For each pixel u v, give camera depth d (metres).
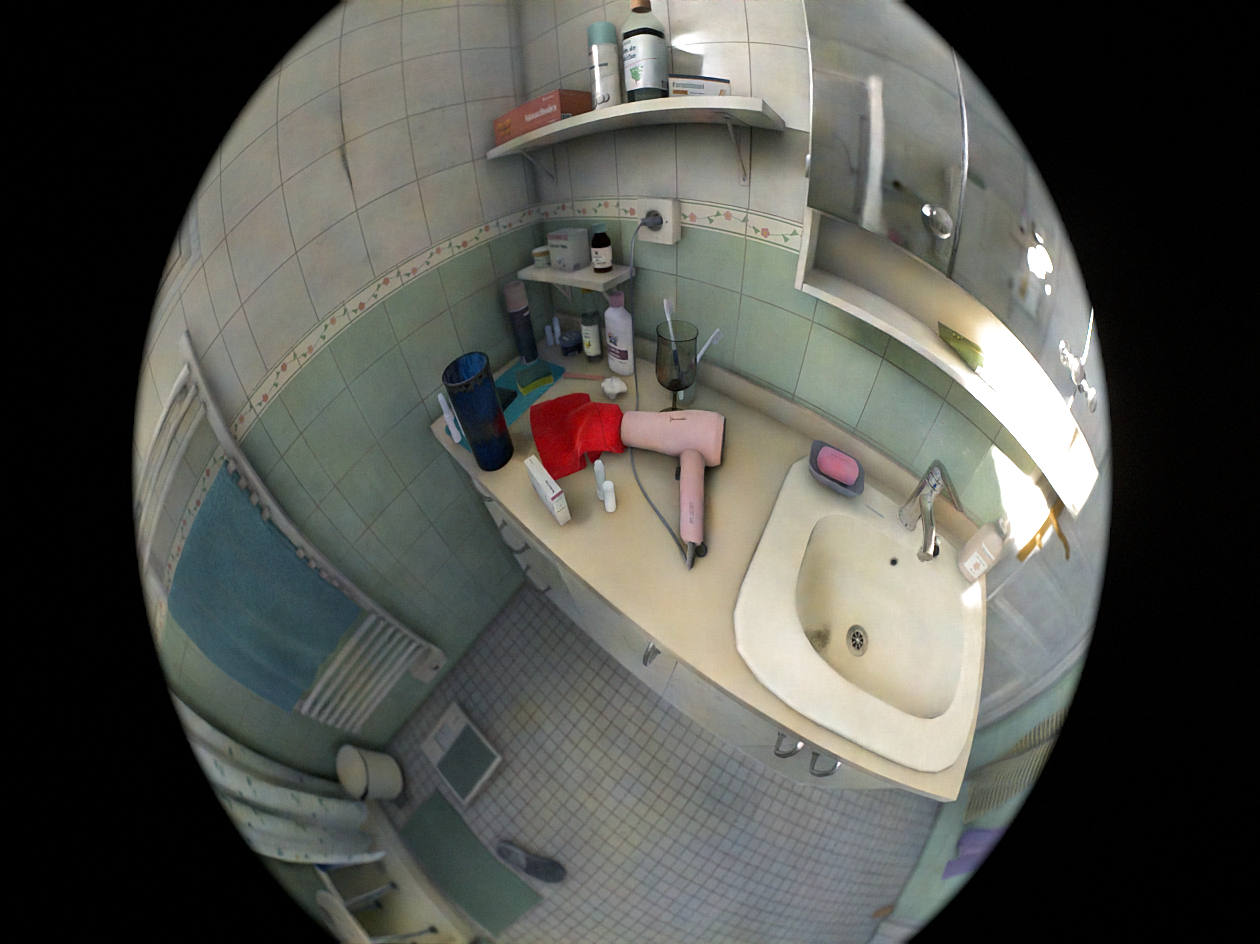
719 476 0.541
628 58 0.257
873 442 0.489
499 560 1.140
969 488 0.339
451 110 0.360
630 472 0.561
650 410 0.659
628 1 0.201
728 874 0.551
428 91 0.287
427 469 0.748
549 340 0.864
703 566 0.443
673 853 0.643
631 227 0.587
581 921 0.454
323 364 0.412
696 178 0.436
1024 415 0.171
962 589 0.308
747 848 0.608
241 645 0.221
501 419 0.543
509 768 0.857
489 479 0.574
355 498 0.576
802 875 0.460
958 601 0.302
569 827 0.724
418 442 0.697
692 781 0.814
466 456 0.619
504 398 0.693
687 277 0.584
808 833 0.579
